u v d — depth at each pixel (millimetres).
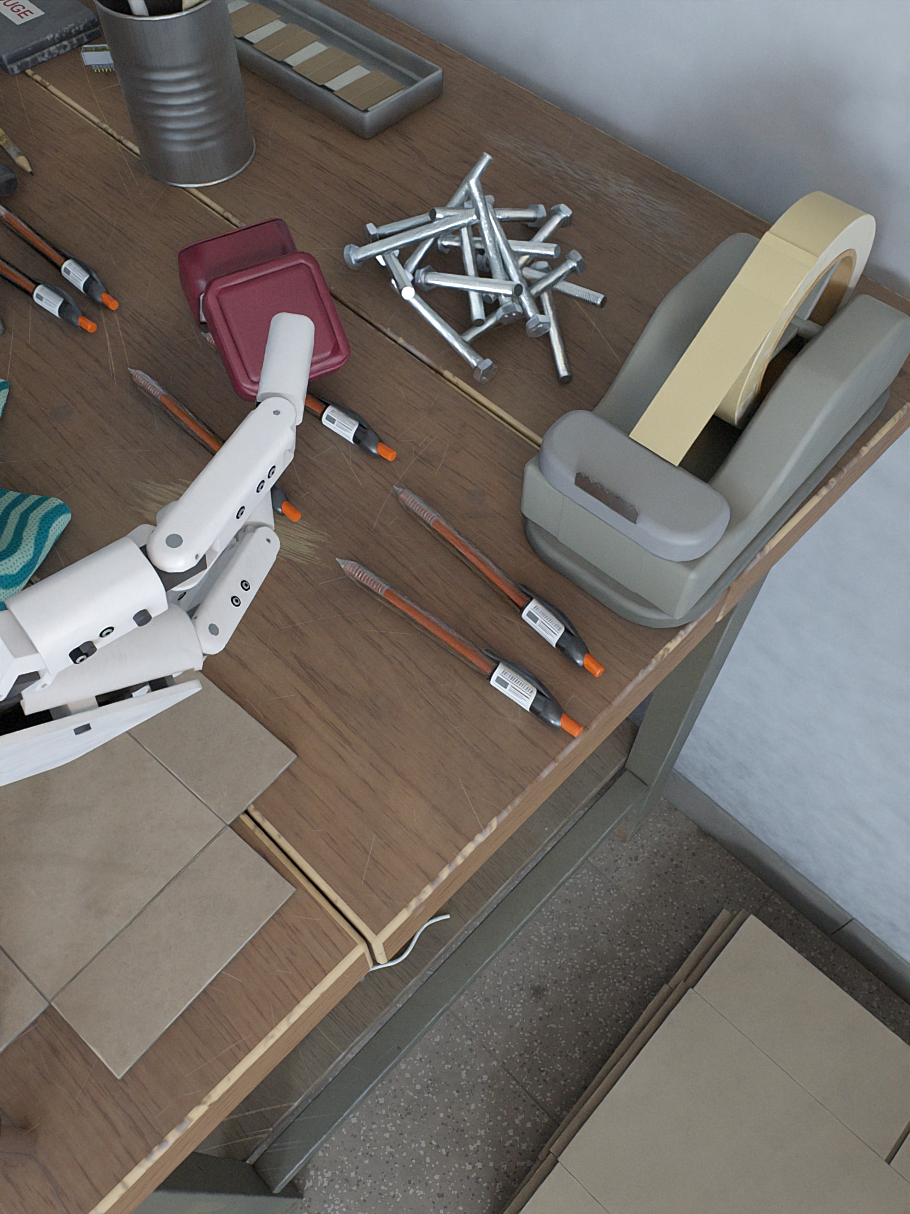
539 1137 1093
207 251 503
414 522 487
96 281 563
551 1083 1122
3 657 213
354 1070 947
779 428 434
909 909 1038
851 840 1036
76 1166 342
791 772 1038
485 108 670
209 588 301
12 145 637
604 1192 997
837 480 503
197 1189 631
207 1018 367
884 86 528
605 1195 996
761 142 602
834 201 422
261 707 434
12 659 211
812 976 1106
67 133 655
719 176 639
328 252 592
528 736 427
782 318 411
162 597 229
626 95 652
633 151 644
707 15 575
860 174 568
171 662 272
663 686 930
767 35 557
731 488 442
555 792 1073
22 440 515
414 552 477
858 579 781
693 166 649
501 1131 1096
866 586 779
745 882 1242
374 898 390
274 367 258
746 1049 1067
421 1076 1126
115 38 554
